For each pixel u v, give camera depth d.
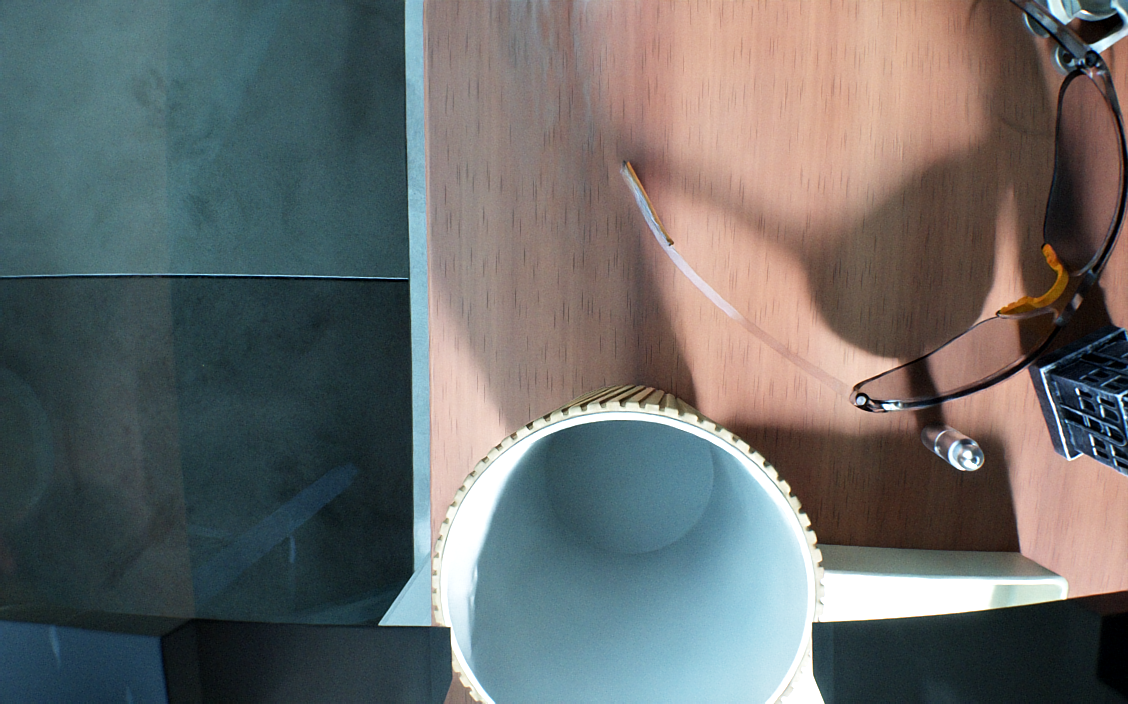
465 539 0.205
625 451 0.296
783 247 0.283
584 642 0.244
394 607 0.586
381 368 1.416
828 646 0.124
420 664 0.121
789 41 0.272
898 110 0.272
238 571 1.506
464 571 0.208
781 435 0.293
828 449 0.293
